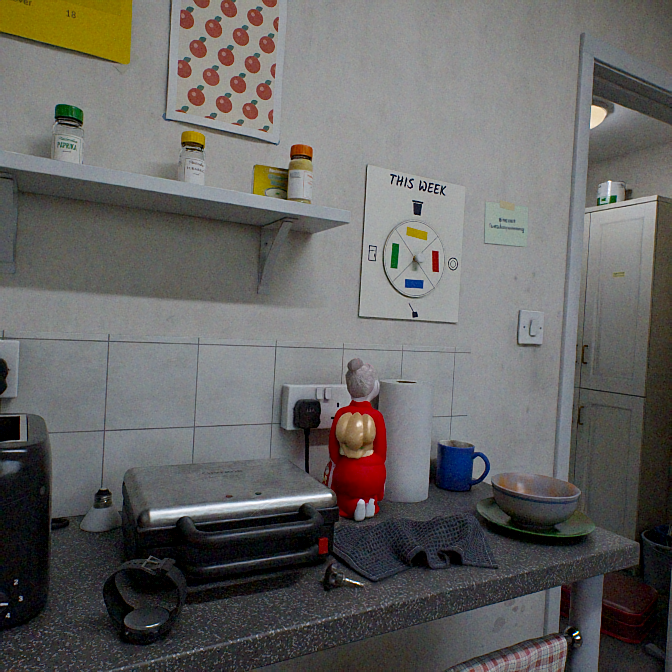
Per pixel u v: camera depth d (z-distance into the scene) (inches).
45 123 33.14
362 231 44.31
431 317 47.83
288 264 41.28
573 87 55.76
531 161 53.29
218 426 38.84
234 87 38.57
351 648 45.47
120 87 35.09
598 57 56.75
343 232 43.46
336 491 37.92
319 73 41.87
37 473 22.62
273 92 39.96
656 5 61.87
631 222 115.44
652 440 113.13
